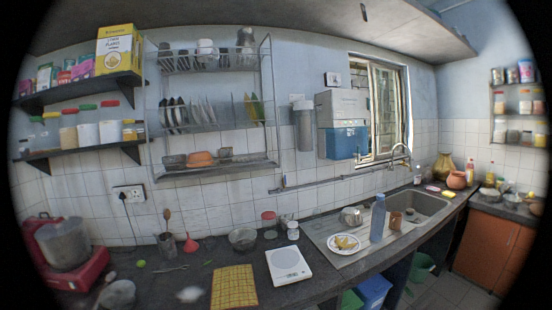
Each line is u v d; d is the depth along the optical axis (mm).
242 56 806
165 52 665
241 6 750
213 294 582
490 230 816
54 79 523
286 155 1106
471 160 1186
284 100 1073
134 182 833
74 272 415
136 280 589
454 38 896
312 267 724
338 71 1175
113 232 800
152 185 870
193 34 858
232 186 1018
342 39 1163
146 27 742
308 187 1181
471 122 1302
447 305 814
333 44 1142
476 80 1174
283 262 735
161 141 867
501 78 862
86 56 593
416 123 1521
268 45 1003
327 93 980
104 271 587
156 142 858
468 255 962
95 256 559
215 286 626
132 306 444
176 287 596
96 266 536
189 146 919
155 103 842
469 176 1195
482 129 1194
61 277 366
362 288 948
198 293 579
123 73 593
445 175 1404
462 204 996
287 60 1051
